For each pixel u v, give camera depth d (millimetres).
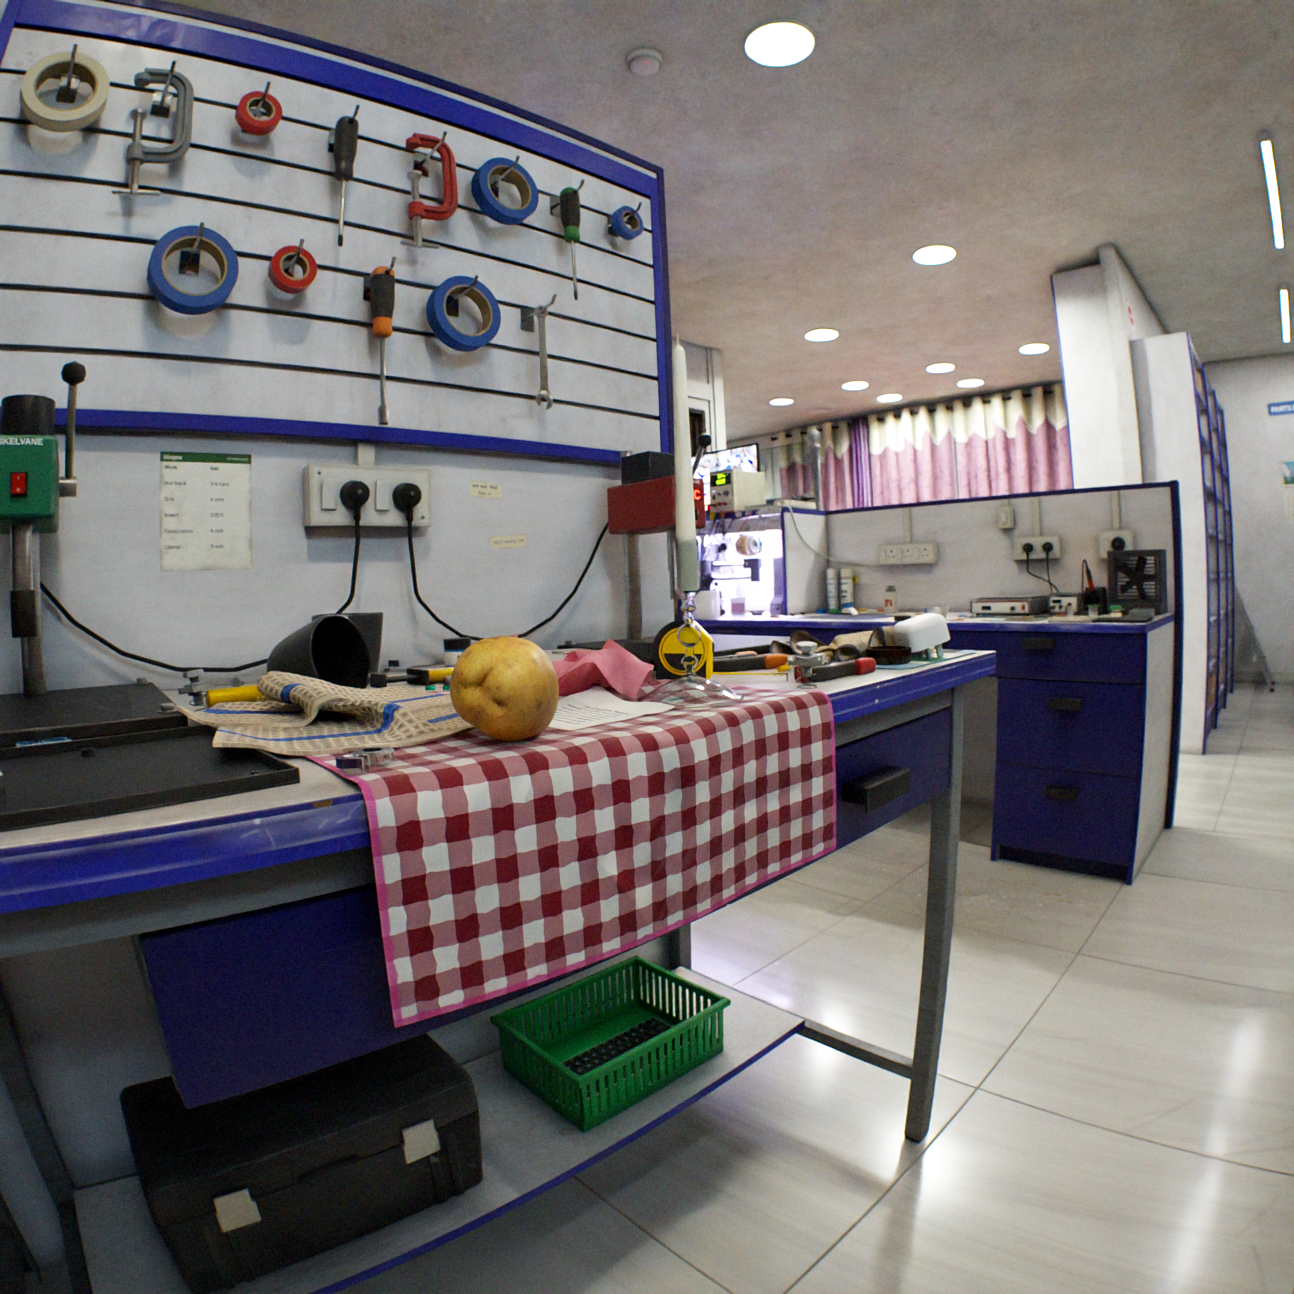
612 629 1295
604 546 1283
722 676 818
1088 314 3356
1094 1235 697
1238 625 4814
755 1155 988
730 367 5625
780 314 4439
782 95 2192
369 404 969
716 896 543
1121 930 1555
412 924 378
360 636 714
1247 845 1901
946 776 934
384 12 1665
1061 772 1945
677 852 512
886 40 1856
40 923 285
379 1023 411
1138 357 3126
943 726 922
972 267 3586
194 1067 331
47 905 258
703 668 748
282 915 375
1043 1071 1092
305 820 347
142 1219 608
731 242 3405
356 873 408
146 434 784
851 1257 755
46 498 559
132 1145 563
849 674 771
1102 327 3309
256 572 887
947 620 2275
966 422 6400
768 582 3475
